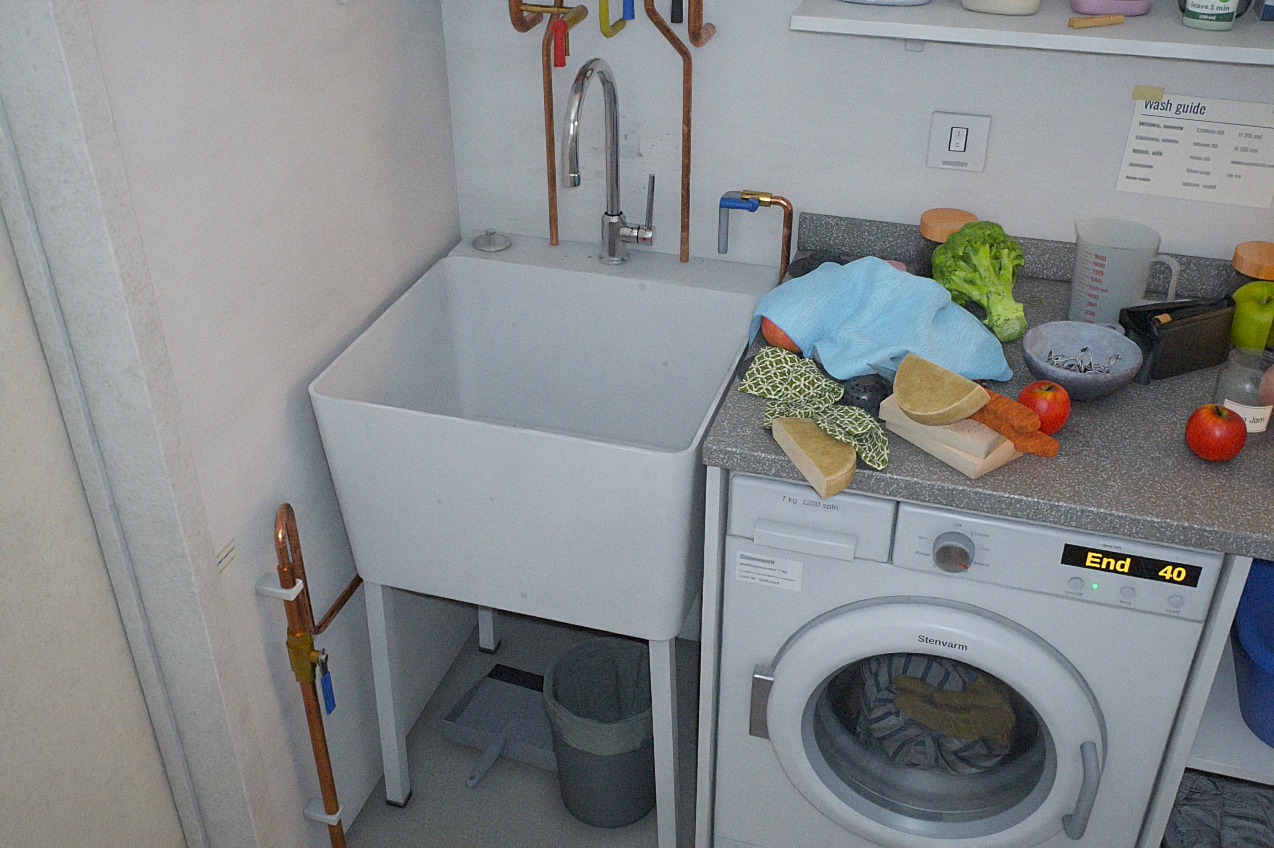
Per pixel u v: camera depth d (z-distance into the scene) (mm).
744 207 1979
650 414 2156
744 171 2021
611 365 2134
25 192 1326
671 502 1654
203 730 1736
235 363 1626
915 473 1503
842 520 1610
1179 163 1817
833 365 1648
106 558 1587
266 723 1849
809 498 1608
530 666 2518
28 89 1261
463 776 2277
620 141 2058
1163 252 1891
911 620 1624
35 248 1353
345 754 2121
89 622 1584
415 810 2212
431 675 2432
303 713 1954
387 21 1869
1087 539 1520
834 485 1455
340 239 1835
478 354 2204
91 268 1359
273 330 1700
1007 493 1468
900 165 1941
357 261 1894
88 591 1573
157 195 1426
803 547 1618
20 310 1389
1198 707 1577
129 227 1358
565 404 2199
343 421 1744
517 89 2065
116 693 1660
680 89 1983
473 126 2124
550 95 2015
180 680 1693
